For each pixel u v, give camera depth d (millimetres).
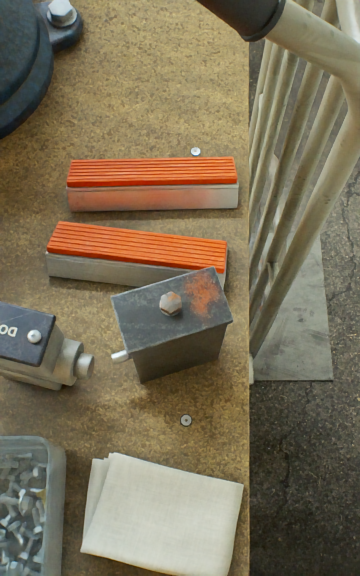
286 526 1255
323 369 1368
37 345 333
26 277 452
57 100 508
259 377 1359
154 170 463
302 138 1591
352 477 1292
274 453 1306
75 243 437
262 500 1272
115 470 391
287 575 1222
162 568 370
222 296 339
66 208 473
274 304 828
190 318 334
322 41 346
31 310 340
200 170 465
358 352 1390
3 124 481
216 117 506
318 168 1560
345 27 436
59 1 513
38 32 489
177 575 370
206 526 381
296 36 337
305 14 335
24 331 336
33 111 501
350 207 1522
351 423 1332
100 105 508
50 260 439
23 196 476
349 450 1312
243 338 439
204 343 372
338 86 479
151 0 549
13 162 486
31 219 469
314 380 1361
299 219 1507
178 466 406
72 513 395
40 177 482
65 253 435
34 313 339
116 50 528
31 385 423
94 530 377
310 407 1343
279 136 1592
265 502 1270
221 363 432
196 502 386
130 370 429
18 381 424
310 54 352
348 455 1308
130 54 527
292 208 680
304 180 619
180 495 387
